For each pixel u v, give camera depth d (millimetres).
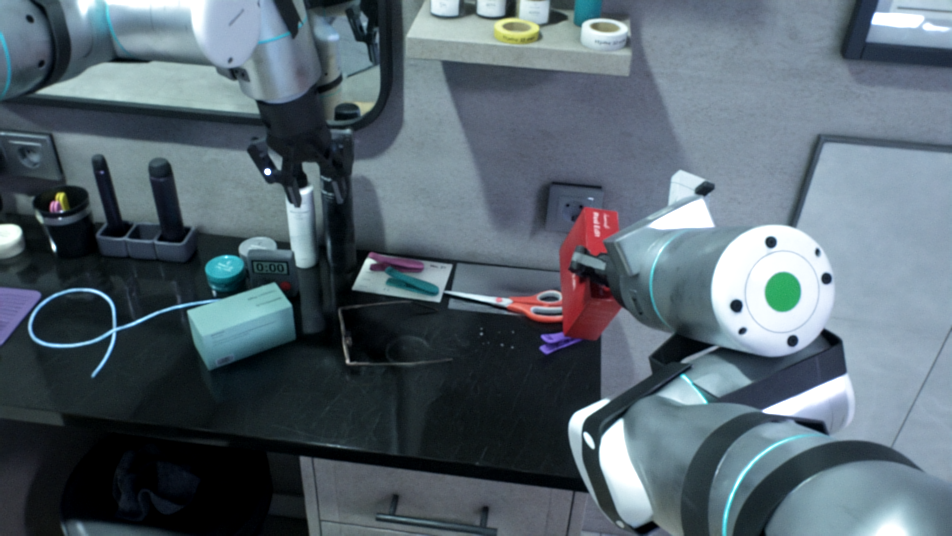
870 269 1353
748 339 606
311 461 1155
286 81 944
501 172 1346
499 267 1430
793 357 644
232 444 1123
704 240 655
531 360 1245
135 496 1356
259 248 1399
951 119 1198
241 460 1474
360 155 1361
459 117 1297
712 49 1182
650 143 1281
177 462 1452
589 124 1276
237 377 1194
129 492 1347
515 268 1429
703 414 552
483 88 1263
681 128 1260
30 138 1398
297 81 951
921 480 389
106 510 1376
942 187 1252
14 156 1424
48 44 750
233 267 1353
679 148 1280
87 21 788
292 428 1121
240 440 1116
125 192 1468
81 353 1222
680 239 699
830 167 1256
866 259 1343
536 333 1295
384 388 1187
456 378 1209
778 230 609
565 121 1278
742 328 610
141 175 1442
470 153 1332
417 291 1361
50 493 1626
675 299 670
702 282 625
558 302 1341
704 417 547
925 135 1217
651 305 722
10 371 1187
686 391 635
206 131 1372
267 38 907
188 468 1414
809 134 1239
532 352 1260
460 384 1199
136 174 1442
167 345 1243
